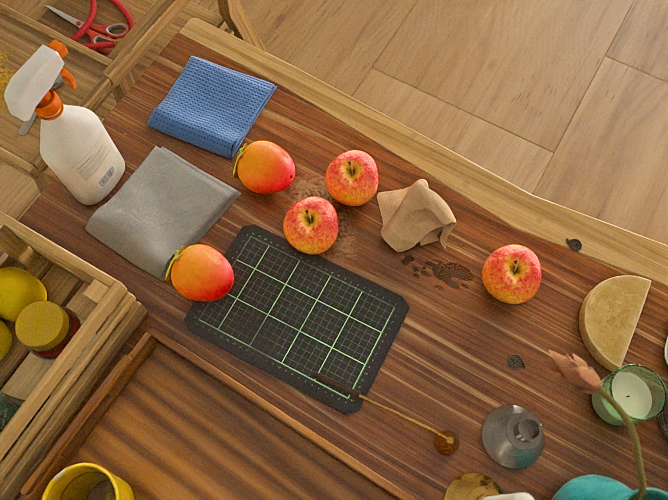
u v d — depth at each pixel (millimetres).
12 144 1004
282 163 897
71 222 939
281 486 794
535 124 1881
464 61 1967
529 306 889
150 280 905
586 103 1908
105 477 773
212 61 1048
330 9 2045
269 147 902
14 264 902
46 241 797
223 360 862
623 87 1930
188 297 853
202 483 795
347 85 1935
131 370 832
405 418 798
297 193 956
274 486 794
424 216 894
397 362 860
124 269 911
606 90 1926
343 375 850
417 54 1978
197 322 878
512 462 805
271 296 892
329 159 978
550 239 927
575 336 873
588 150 1848
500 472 807
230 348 864
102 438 816
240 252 917
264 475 799
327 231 863
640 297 863
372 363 856
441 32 2009
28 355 853
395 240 901
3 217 810
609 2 2053
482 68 1957
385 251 921
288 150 984
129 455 808
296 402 840
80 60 1065
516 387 847
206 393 837
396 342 870
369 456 815
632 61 1966
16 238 841
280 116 1007
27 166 971
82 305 879
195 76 1028
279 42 1996
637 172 1820
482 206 948
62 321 760
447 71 1953
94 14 1324
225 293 853
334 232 873
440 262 913
